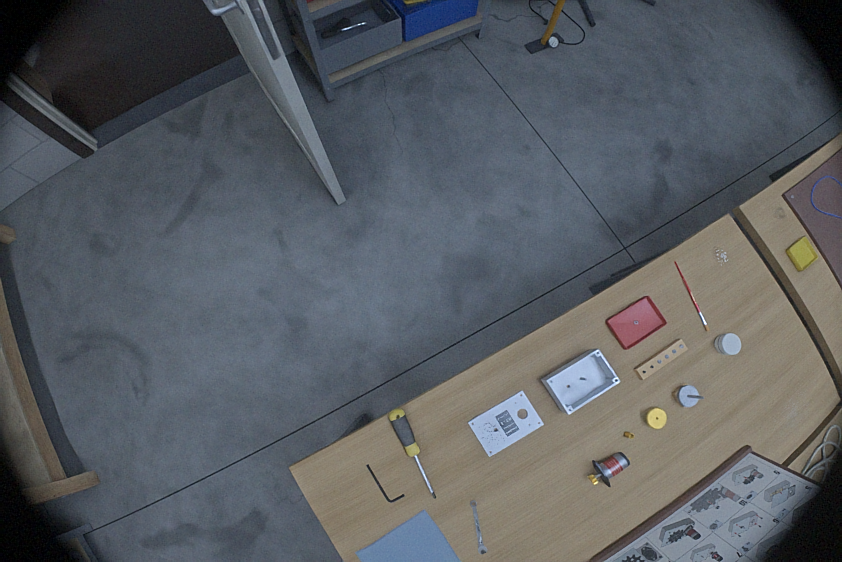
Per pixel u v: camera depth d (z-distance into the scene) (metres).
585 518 0.764
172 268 1.689
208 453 1.514
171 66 1.944
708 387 0.828
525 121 1.881
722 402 0.820
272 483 1.494
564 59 1.976
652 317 0.859
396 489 0.775
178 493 1.473
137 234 1.724
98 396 1.553
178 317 1.640
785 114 1.944
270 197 1.772
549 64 1.966
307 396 1.575
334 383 1.588
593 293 1.676
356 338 1.631
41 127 1.505
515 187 1.799
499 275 1.702
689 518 0.718
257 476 1.498
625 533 0.756
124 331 1.621
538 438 0.802
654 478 0.782
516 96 1.914
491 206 1.776
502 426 0.801
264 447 1.526
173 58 1.957
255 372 1.593
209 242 1.719
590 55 1.987
